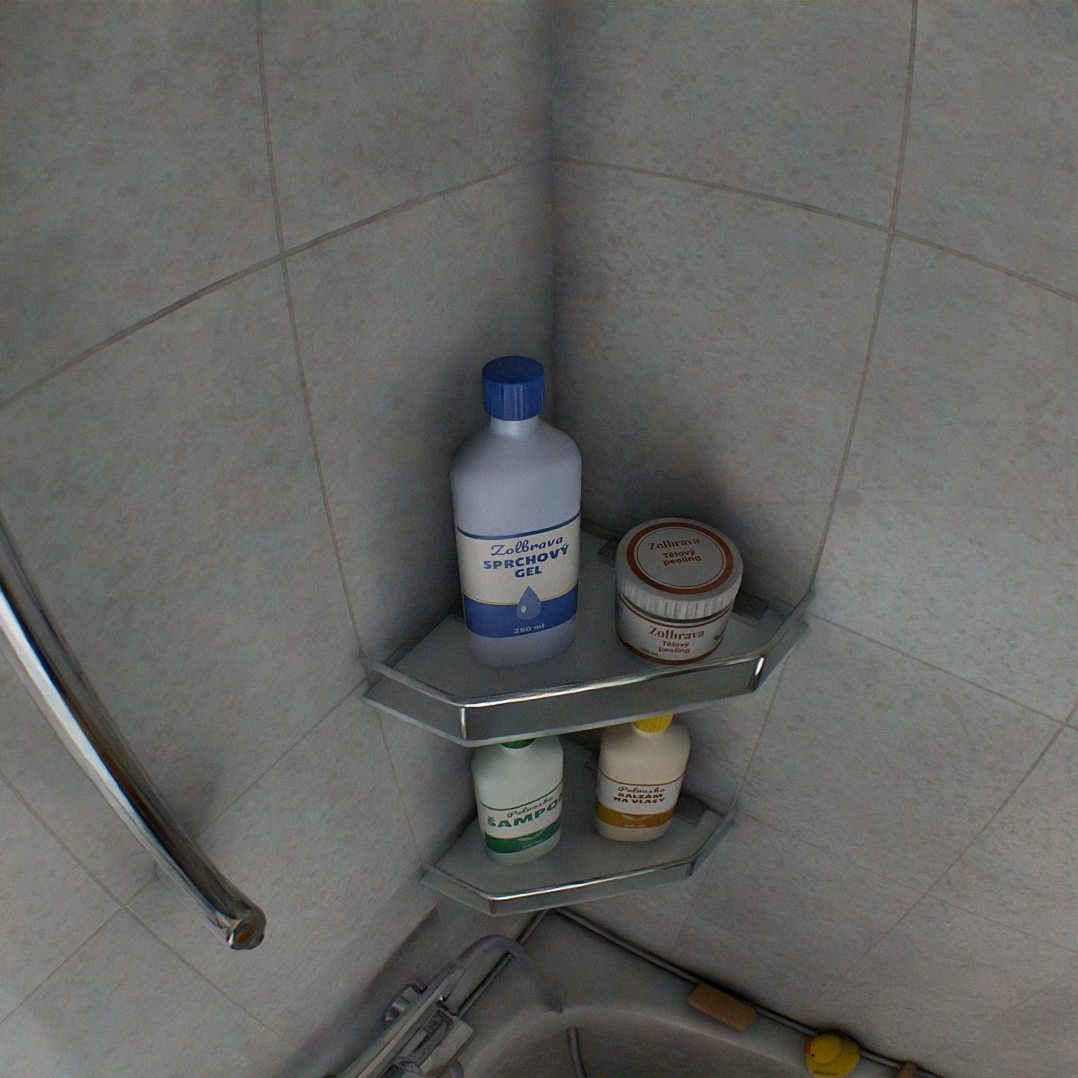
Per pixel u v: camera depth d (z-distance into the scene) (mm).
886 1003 688
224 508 304
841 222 329
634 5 316
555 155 398
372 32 259
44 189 180
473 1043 832
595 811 630
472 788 629
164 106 203
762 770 587
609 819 617
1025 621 379
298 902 457
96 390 230
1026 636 383
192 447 278
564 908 988
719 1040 832
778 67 299
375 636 432
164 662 301
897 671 456
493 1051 837
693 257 389
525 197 394
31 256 187
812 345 377
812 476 421
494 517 382
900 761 494
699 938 827
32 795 251
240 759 365
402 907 600
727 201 358
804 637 489
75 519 240
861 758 515
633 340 442
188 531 291
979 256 295
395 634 449
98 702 211
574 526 406
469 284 386
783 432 417
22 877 252
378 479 385
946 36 241
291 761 403
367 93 274
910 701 461
